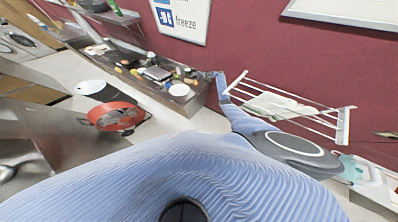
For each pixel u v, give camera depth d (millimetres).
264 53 509
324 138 827
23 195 64
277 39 432
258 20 412
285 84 595
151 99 1925
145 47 1109
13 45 2338
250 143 157
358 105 485
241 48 549
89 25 1352
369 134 585
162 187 67
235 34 504
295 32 385
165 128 1588
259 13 393
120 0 714
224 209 62
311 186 63
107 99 1301
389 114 451
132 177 64
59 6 1405
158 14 637
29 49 2526
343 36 333
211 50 668
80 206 55
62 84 2139
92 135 1069
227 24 485
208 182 69
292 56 457
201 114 1743
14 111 774
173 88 908
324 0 292
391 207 502
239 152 105
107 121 1132
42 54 2724
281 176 67
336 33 335
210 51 680
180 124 1630
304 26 360
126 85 2140
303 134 937
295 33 387
